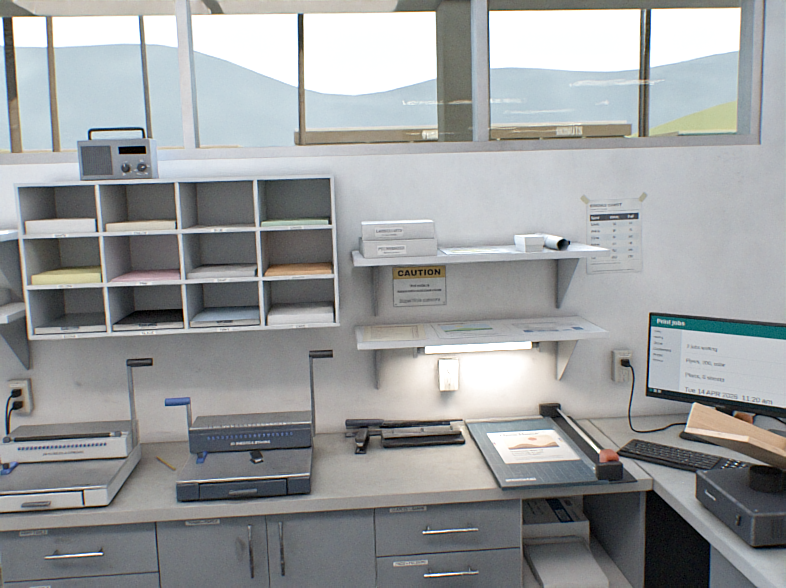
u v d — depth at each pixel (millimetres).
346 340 2855
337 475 2463
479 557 2384
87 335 2452
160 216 2731
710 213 2905
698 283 2939
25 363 2730
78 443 2458
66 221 2415
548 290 2893
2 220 2695
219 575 2322
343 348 2859
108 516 2236
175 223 2446
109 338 2782
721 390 2676
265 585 2339
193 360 2818
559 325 2720
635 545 2478
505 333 2608
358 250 2813
